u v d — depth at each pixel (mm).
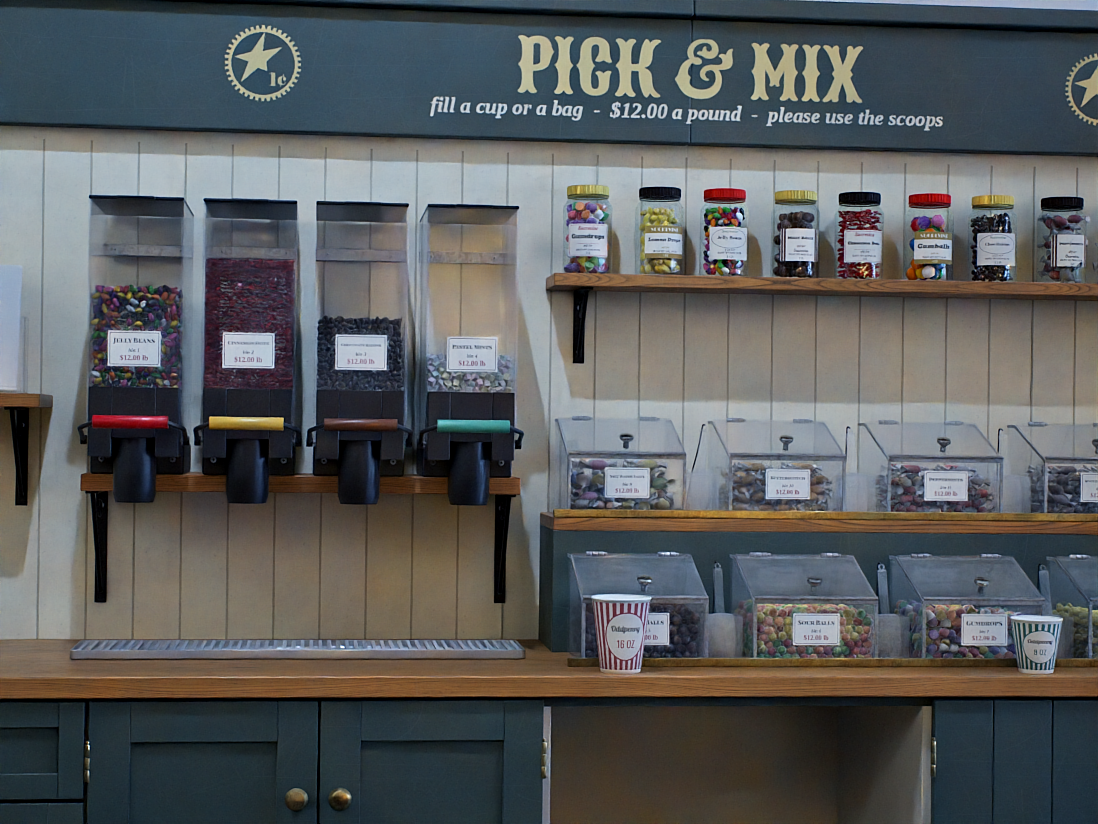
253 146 3582
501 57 3595
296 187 3590
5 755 3025
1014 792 3189
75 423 3546
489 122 3592
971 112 3690
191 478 3370
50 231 3542
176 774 3053
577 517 3435
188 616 3566
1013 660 3301
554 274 3510
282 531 3585
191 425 3568
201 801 3056
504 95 3596
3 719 3017
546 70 3604
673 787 3667
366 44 3569
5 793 3017
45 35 3508
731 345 3676
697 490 3668
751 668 3232
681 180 3667
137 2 3525
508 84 3596
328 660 3269
